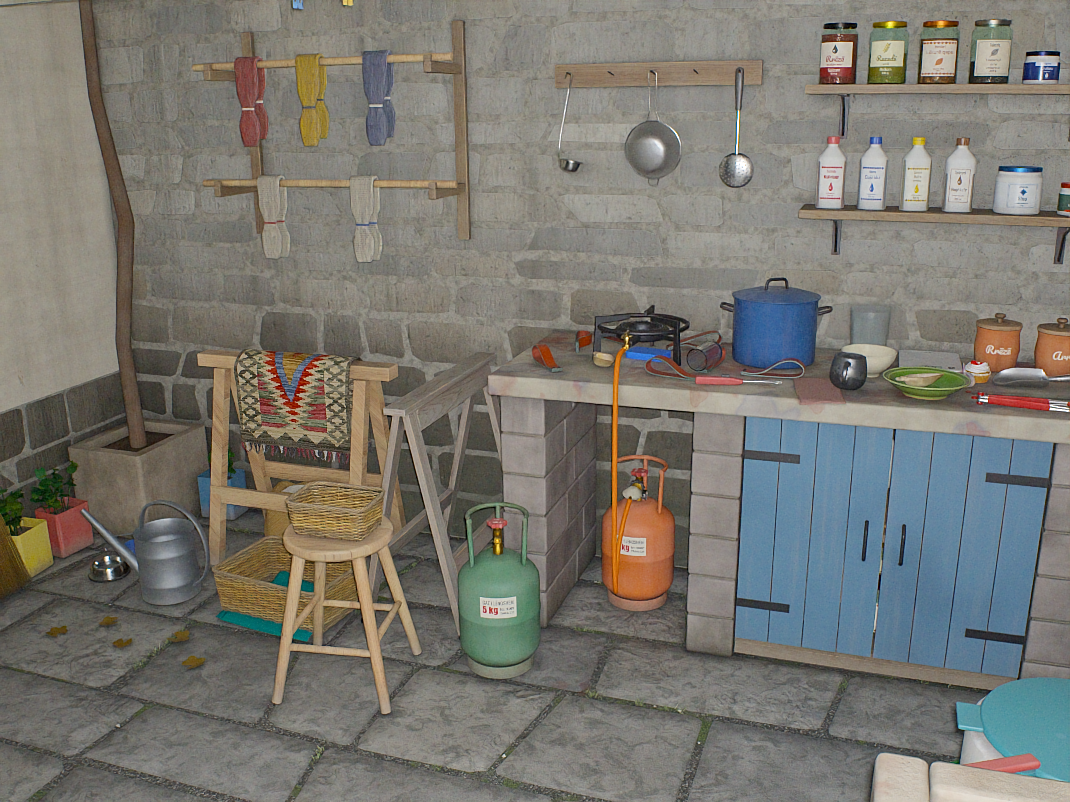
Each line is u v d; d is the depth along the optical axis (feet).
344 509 8.317
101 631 9.953
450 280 11.224
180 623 10.121
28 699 8.767
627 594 10.165
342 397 10.723
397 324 11.595
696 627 9.363
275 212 10.787
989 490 8.115
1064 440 7.690
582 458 10.672
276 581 10.842
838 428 8.396
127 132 12.115
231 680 9.079
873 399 8.281
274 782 7.674
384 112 10.079
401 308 11.520
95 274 12.364
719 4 9.470
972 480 8.140
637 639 9.745
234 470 12.762
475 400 11.530
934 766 3.668
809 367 9.318
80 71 11.813
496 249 10.928
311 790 7.582
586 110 10.183
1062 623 8.228
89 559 11.625
